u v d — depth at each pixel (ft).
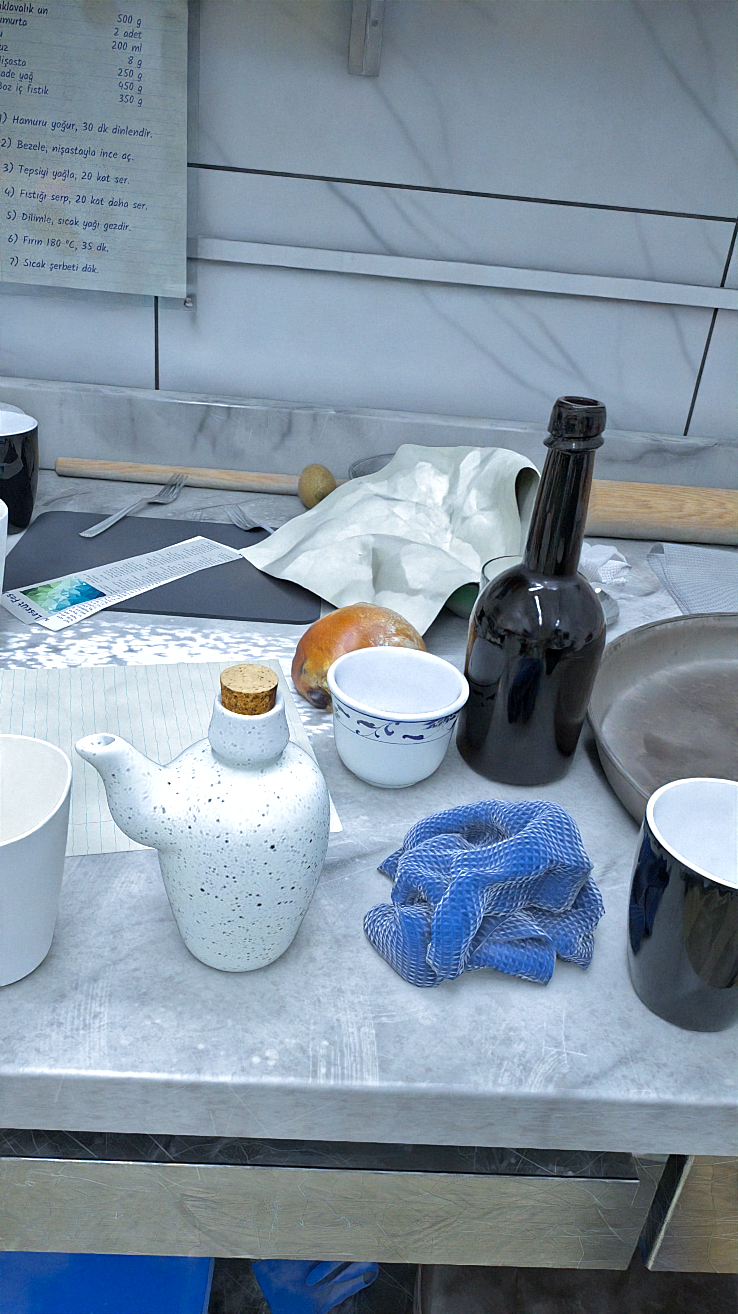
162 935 1.614
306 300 3.440
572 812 2.019
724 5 3.056
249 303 3.440
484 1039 1.488
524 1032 1.507
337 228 3.333
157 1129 1.426
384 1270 3.535
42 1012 1.456
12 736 1.508
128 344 3.496
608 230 3.356
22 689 2.232
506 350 3.538
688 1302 3.421
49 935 1.498
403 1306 3.432
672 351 3.554
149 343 3.496
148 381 3.559
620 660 2.468
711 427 3.688
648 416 3.665
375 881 1.778
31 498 2.997
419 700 2.135
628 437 3.582
